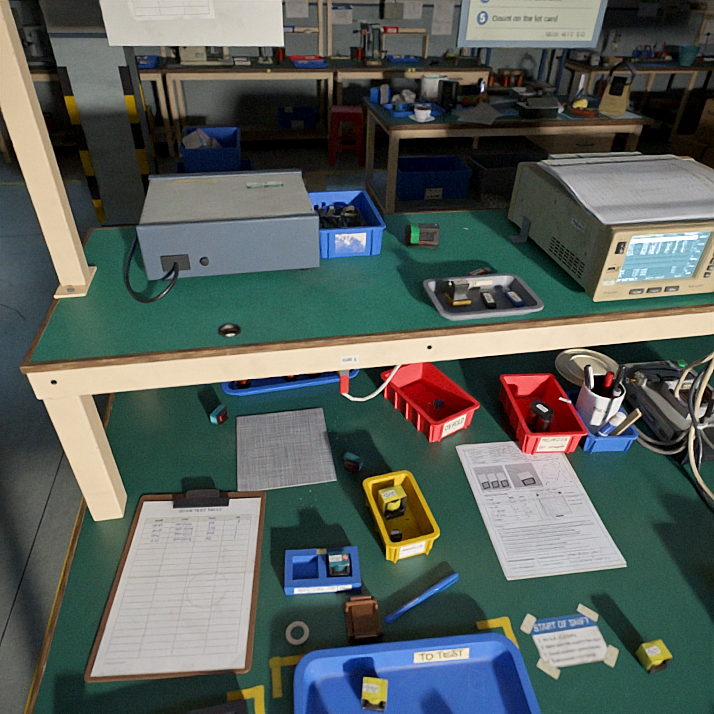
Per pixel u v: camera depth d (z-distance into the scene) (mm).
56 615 824
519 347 904
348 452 1066
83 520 962
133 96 3119
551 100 3484
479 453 1114
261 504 996
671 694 756
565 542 949
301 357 832
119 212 3493
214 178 1068
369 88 5696
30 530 1805
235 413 1195
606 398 1104
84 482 900
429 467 1082
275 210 943
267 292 931
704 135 4278
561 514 996
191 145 3358
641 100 6325
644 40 5932
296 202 976
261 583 874
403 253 1066
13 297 2996
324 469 1068
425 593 856
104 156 3282
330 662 758
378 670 769
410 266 1022
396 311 891
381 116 3447
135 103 3157
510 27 828
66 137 4938
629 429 1127
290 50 5354
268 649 792
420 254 1065
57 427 824
